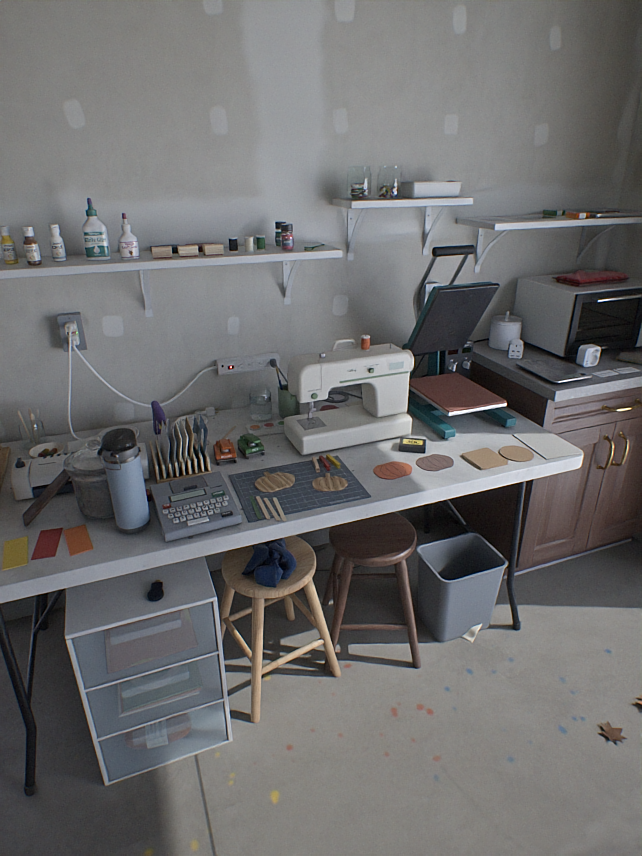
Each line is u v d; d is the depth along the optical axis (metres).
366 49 1.776
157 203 1.733
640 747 1.652
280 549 1.677
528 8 1.909
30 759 1.502
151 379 1.946
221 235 1.840
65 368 1.829
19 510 1.468
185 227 1.790
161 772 1.588
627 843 1.420
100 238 1.580
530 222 1.970
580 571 2.358
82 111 1.572
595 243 2.414
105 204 1.683
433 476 1.621
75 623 1.350
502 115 2.029
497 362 2.134
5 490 1.557
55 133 1.570
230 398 2.083
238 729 1.707
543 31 1.960
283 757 1.627
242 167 1.781
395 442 1.816
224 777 1.575
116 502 1.331
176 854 1.400
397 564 1.803
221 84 1.669
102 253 1.597
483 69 1.937
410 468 1.659
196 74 1.636
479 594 1.956
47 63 1.502
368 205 1.804
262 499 1.508
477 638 2.030
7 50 1.462
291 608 2.064
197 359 1.978
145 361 1.914
